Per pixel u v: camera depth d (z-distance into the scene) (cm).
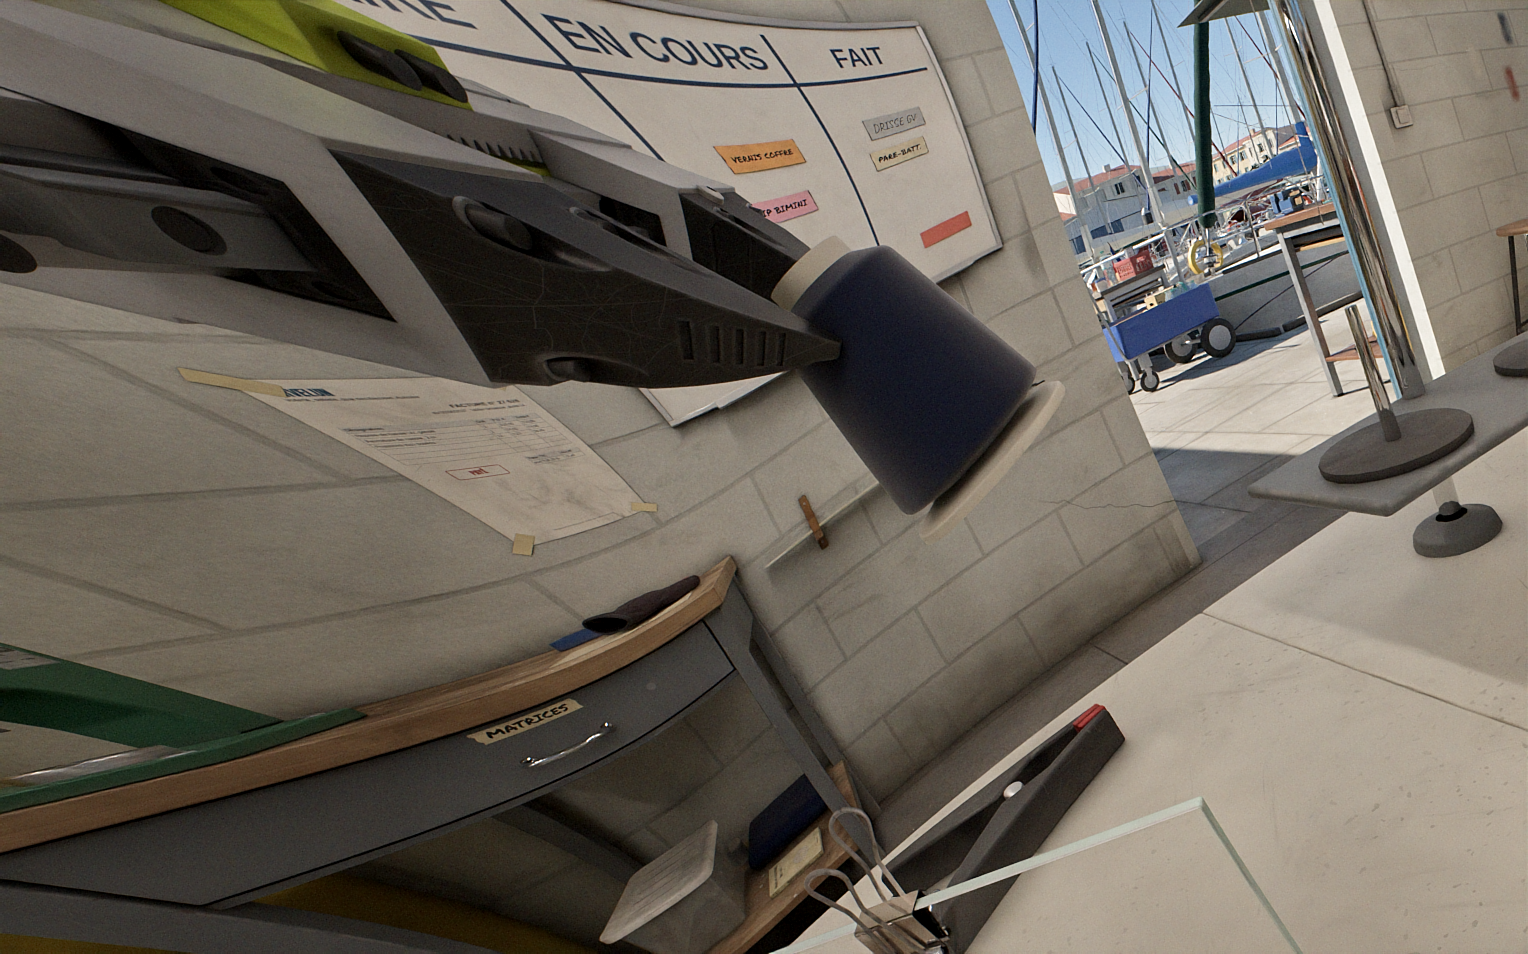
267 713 118.5
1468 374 48.0
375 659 121.8
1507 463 59.8
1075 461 225.7
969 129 167.4
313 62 13.8
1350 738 38.4
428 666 124.6
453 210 12.2
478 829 132.5
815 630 178.0
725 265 19.3
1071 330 213.0
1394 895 30.2
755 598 162.2
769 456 156.6
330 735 94.5
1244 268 736.0
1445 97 280.1
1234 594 54.2
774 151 137.3
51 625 110.2
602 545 134.3
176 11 13.3
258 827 92.3
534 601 129.8
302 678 119.1
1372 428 42.5
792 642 173.2
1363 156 272.9
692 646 115.3
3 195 10.2
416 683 124.4
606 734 107.6
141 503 110.7
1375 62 253.5
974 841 38.1
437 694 112.5
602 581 135.5
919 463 21.9
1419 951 27.8
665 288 14.1
